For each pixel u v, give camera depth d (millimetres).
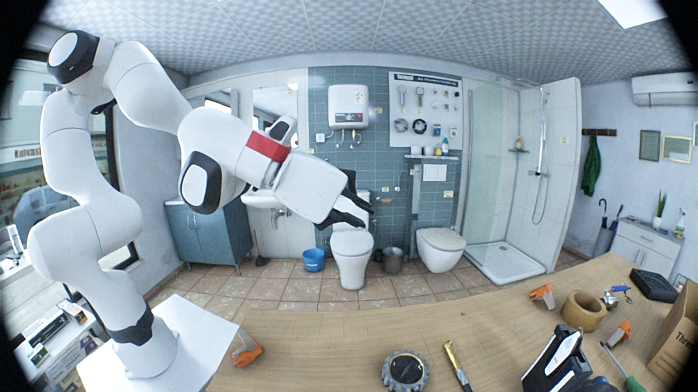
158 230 1495
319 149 1918
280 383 229
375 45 1662
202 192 258
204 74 1726
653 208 679
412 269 1971
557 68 1269
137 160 1211
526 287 401
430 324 347
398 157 1973
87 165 170
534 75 1628
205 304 1353
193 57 1347
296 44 1572
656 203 642
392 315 382
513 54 1352
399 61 1832
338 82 1743
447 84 1755
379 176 2018
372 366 267
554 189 1495
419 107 1787
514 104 1828
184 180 246
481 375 218
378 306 1471
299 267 2046
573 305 248
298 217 2099
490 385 197
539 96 1489
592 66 908
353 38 1532
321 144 1905
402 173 2019
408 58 1823
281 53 1714
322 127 1860
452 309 380
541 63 1313
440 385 219
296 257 2229
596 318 195
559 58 1085
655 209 655
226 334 397
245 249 1966
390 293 1621
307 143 1896
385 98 1805
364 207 342
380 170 2002
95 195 186
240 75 1640
